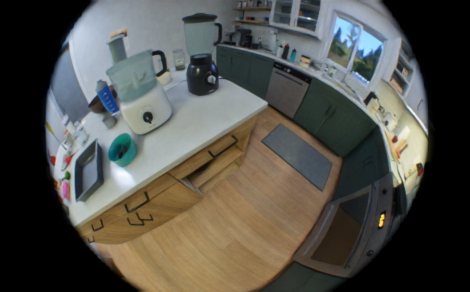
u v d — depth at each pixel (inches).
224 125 15.59
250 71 73.10
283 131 63.86
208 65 17.11
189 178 27.15
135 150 10.80
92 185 4.41
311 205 34.86
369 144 27.89
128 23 25.45
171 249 19.47
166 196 15.99
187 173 16.74
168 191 15.58
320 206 33.78
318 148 56.65
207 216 32.25
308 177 44.31
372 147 24.62
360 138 35.02
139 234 16.10
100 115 14.75
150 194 12.29
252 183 42.92
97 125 12.60
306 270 8.63
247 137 28.75
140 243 16.09
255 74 71.43
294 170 47.32
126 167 9.32
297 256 17.12
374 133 26.57
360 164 28.40
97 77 28.52
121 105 9.50
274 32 53.01
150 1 24.23
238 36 74.96
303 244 21.47
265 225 30.77
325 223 22.63
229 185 41.79
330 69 49.36
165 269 11.03
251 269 17.06
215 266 17.58
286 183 42.97
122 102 9.90
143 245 16.03
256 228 30.01
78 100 21.38
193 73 16.98
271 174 45.95
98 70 26.95
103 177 7.06
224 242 25.61
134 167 9.65
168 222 27.47
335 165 48.28
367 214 8.09
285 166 48.78
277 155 52.84
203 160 17.98
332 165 48.42
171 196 17.31
